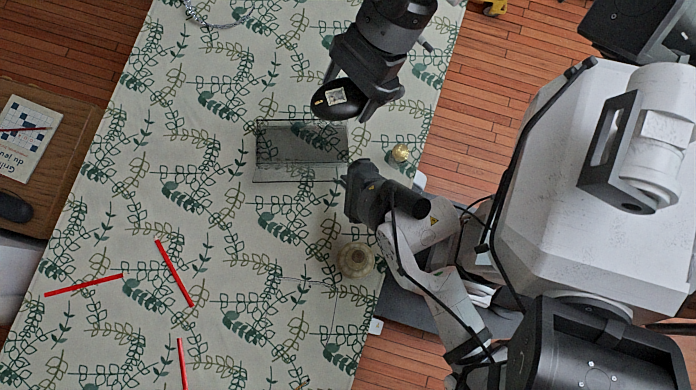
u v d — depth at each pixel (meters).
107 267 1.073
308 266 1.091
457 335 0.770
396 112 1.161
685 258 0.491
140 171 1.113
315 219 1.109
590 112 0.535
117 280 1.069
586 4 2.119
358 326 1.072
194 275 1.077
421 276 0.758
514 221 0.549
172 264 1.076
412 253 0.773
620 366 0.483
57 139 1.367
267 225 1.103
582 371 0.476
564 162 0.528
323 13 1.198
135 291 1.067
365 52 0.696
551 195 0.525
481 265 0.975
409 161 1.142
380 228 0.774
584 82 0.546
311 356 1.057
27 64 1.975
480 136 1.996
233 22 1.185
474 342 0.758
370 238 1.107
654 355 0.510
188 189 1.110
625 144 0.409
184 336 1.054
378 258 1.100
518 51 2.068
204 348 1.052
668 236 0.498
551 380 0.474
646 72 0.436
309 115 1.152
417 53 1.190
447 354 0.790
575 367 0.477
